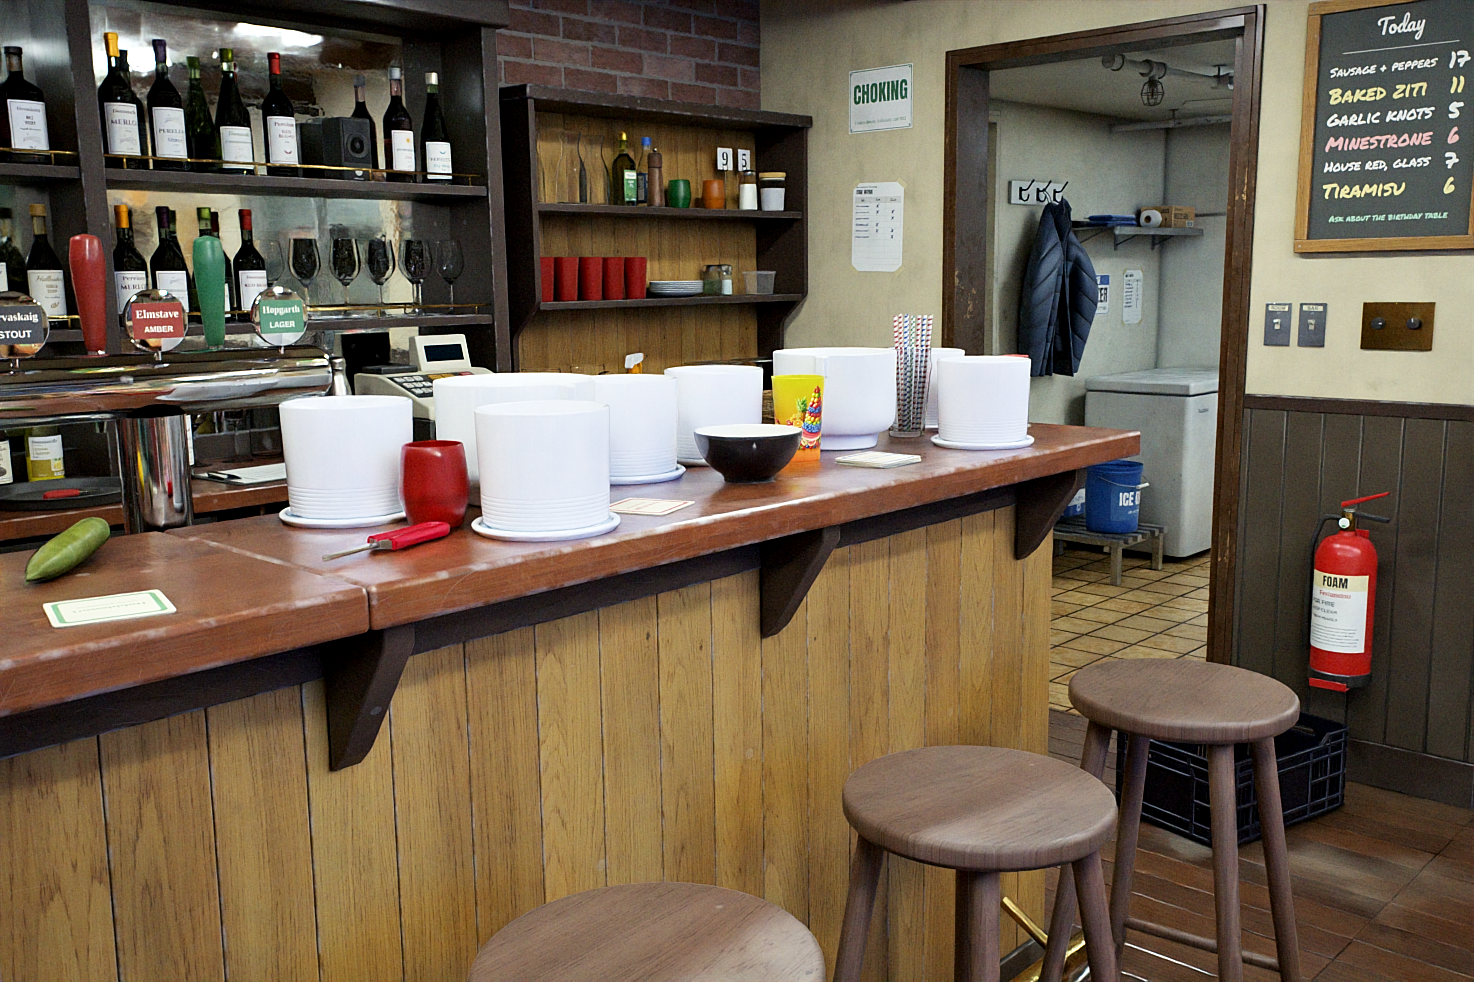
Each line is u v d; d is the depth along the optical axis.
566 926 1.310
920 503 1.883
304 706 1.368
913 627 2.145
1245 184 3.638
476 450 1.611
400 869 1.474
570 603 1.602
